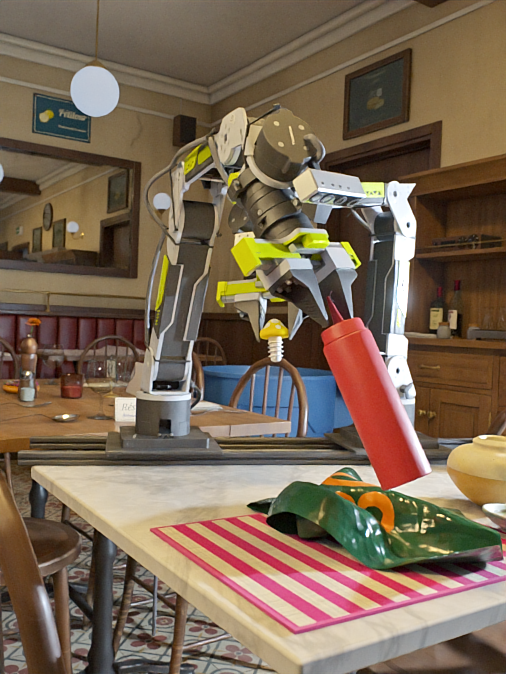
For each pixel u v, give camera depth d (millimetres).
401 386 1204
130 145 5463
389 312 1190
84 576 2556
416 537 716
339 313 731
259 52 4987
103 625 1686
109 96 3776
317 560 664
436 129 3726
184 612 1660
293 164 675
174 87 5623
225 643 2065
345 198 702
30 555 529
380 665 1047
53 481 960
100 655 1681
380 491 747
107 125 5349
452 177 3246
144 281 5574
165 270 1034
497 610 587
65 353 4173
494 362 2827
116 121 5389
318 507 681
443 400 3049
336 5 4212
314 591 586
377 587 601
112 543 1693
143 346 5452
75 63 5154
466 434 2942
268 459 1122
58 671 516
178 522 782
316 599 569
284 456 1124
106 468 1049
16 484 3902
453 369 3001
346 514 679
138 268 5541
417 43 3876
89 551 2831
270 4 4232
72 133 5191
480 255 3249
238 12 4358
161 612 2266
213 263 5772
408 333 3341
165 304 1048
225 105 5663
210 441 1172
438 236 3595
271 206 723
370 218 1234
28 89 5001
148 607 2302
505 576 640
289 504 695
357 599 572
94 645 1688
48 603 522
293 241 706
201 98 5768
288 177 706
